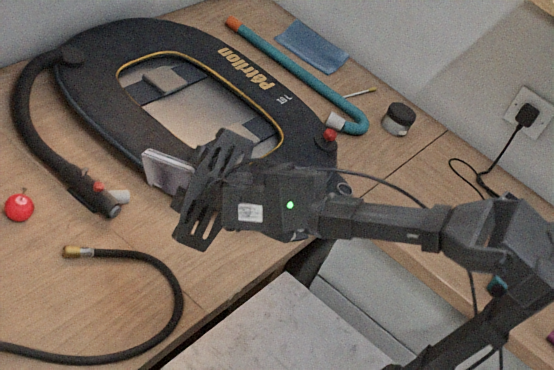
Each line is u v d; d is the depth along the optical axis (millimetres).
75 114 1510
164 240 1370
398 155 1798
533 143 1862
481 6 1819
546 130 1837
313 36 1983
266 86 1725
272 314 1301
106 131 1459
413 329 1648
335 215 930
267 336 1265
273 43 1939
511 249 835
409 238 905
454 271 1587
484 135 1917
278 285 1350
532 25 1775
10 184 1334
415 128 1901
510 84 1844
